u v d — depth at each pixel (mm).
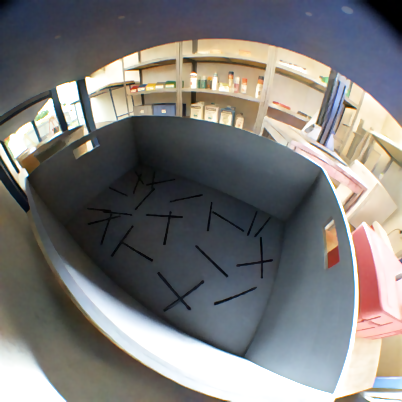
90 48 92
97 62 191
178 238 335
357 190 245
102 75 1457
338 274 91
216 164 371
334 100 159
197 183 455
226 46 677
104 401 64
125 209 387
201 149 359
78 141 269
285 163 254
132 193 427
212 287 268
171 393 156
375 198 380
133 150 470
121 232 342
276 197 332
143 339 64
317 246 160
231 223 356
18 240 259
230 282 273
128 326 71
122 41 110
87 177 357
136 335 64
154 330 104
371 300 65
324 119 242
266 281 268
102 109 2233
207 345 174
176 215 375
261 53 584
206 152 359
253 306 239
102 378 113
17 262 184
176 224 358
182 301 242
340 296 72
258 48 541
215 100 1407
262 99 889
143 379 175
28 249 301
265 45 464
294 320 128
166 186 445
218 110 1352
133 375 173
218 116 1438
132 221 362
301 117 789
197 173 432
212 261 297
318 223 178
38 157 278
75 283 70
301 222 253
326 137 293
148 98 1743
